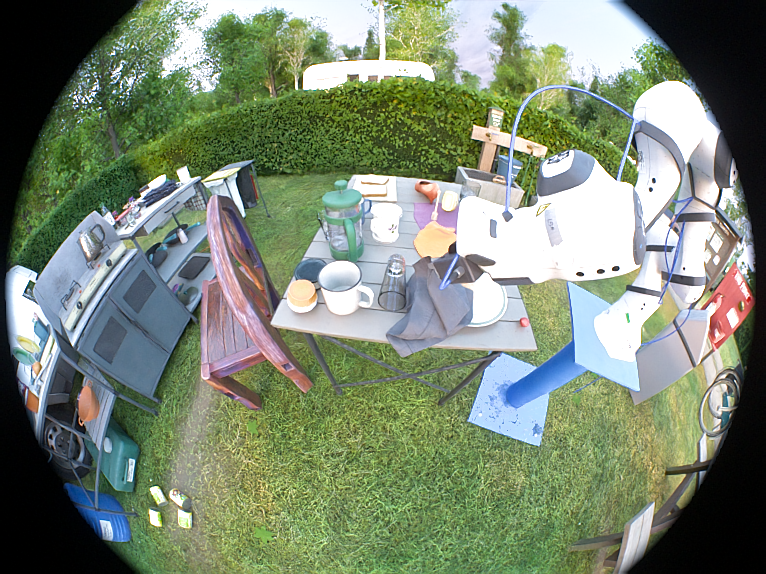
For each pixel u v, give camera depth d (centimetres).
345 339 118.7
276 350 60.6
